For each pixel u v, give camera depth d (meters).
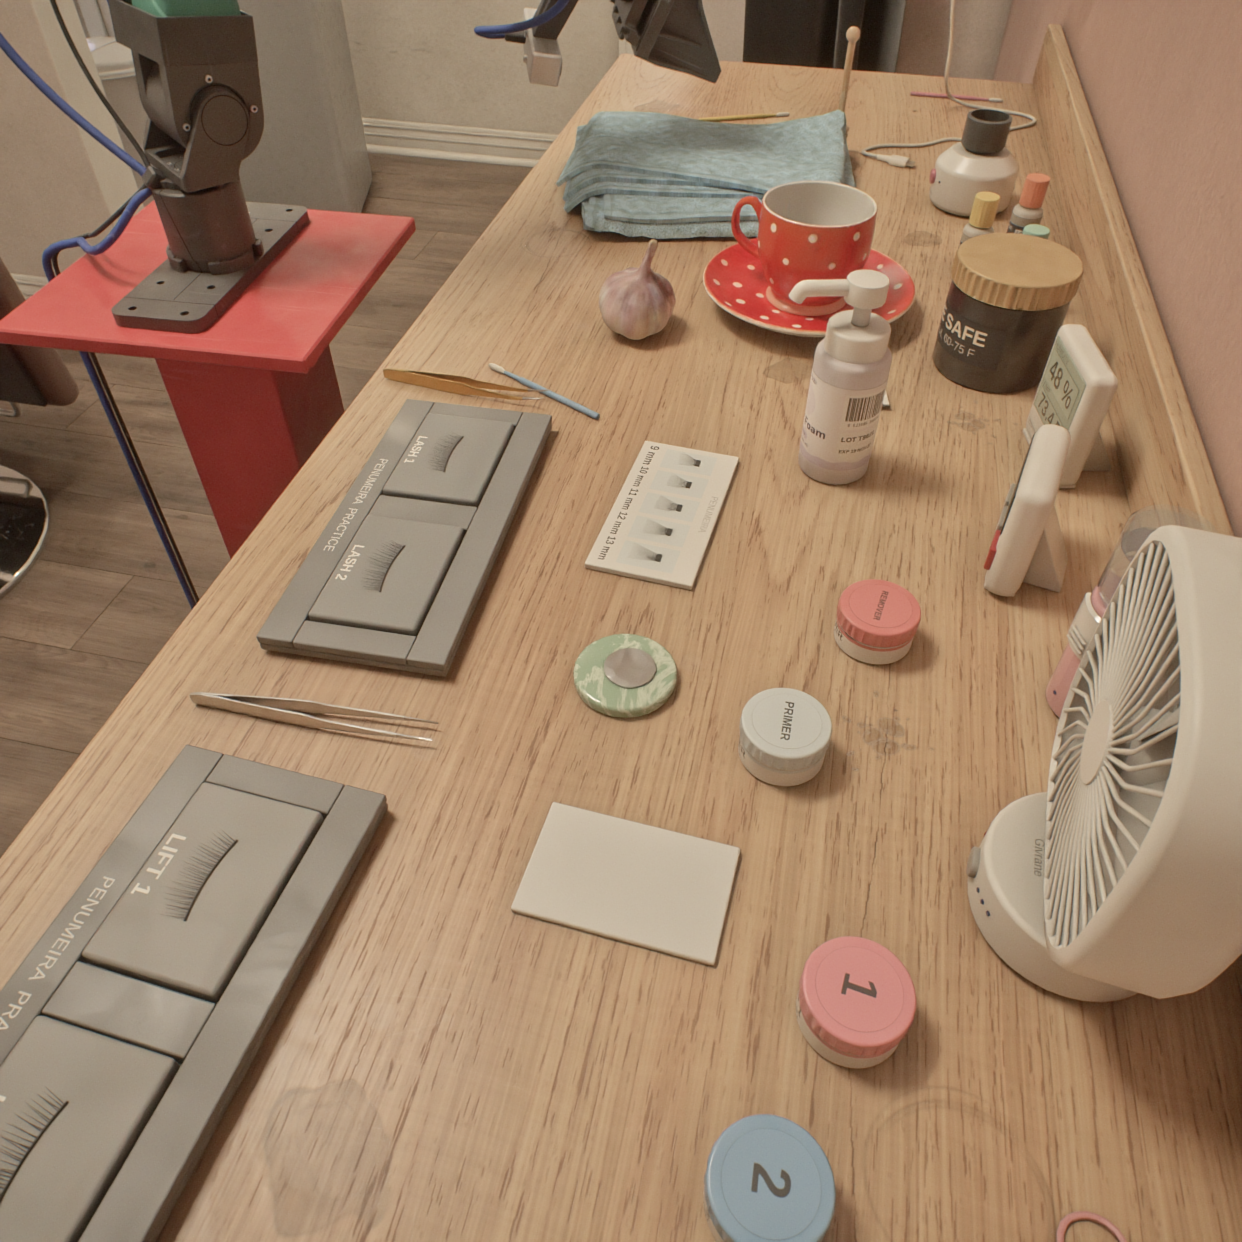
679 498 0.559
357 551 0.509
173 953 0.352
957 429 0.617
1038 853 0.364
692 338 0.697
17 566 1.686
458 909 0.381
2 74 1.959
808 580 0.516
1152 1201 0.310
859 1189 0.312
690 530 0.539
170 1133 0.312
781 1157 0.298
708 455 0.589
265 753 0.434
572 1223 0.305
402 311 2.367
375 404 0.635
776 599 0.506
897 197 0.878
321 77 2.400
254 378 0.761
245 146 0.685
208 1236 0.302
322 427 0.852
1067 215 0.830
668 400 0.639
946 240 0.814
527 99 2.921
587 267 0.776
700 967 0.364
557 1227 0.304
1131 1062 0.341
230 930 0.358
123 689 1.507
